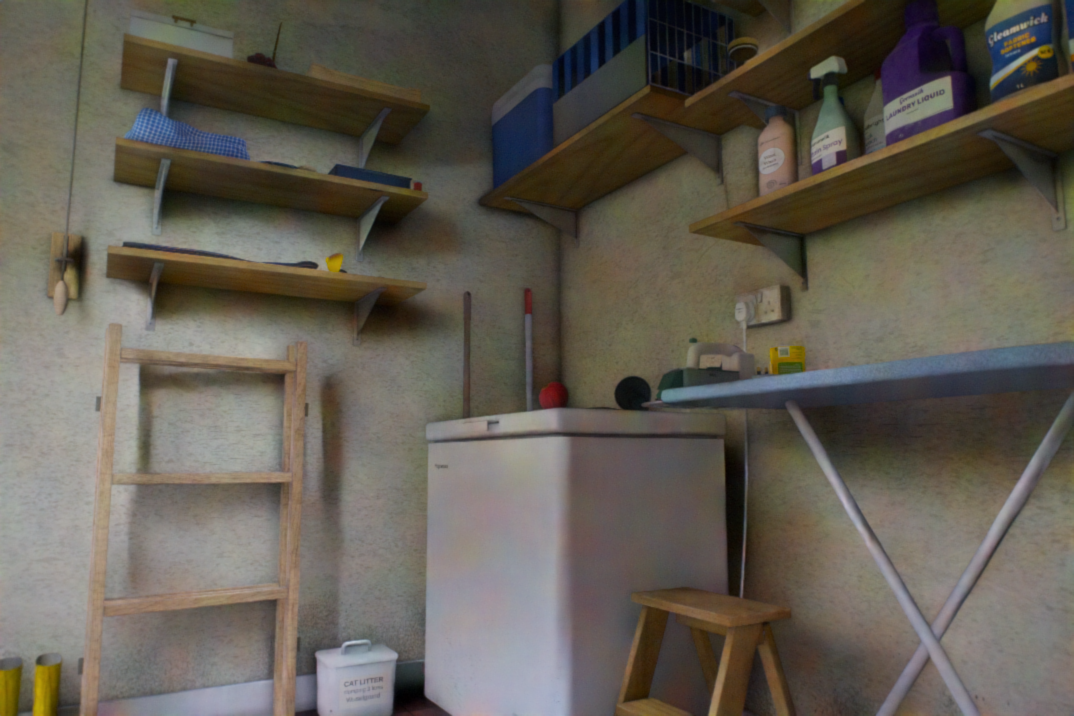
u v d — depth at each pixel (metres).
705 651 1.714
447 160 2.711
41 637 1.972
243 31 2.407
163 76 2.143
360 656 2.205
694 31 2.182
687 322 2.242
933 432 1.559
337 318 2.452
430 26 2.738
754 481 1.976
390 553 2.451
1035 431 1.387
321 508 2.360
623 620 1.720
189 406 2.209
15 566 1.962
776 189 1.678
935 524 1.542
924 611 1.551
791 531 1.861
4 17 2.087
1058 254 1.371
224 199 2.322
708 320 2.164
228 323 2.287
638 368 2.433
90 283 2.120
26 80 2.097
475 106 2.792
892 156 1.395
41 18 2.132
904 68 1.426
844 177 1.500
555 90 2.334
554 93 2.338
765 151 1.710
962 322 1.520
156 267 2.012
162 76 2.143
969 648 1.466
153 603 1.937
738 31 2.129
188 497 2.181
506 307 2.761
